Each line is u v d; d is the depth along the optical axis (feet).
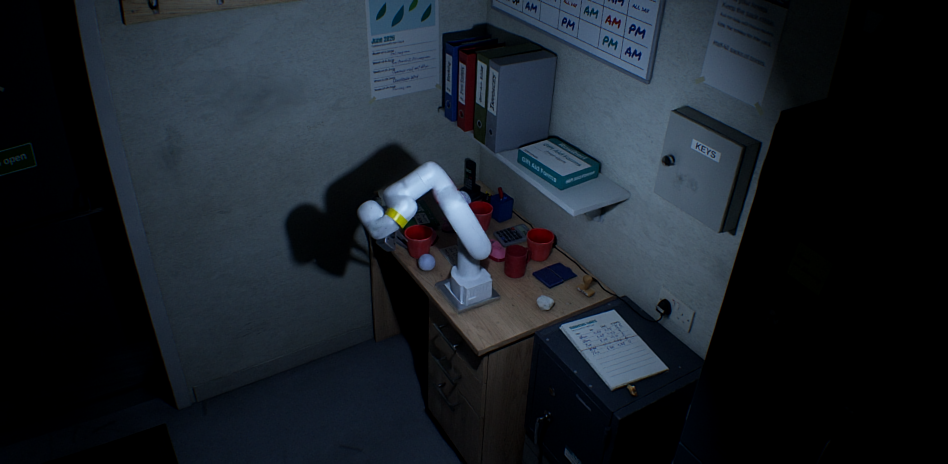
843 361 3.975
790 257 4.132
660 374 6.894
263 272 9.077
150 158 7.539
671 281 7.268
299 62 7.938
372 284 10.068
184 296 8.611
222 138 7.883
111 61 6.819
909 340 3.554
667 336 7.378
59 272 8.197
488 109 7.968
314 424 9.284
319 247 9.367
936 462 3.502
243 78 7.676
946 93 3.290
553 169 7.448
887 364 3.708
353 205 9.329
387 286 10.210
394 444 9.065
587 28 7.313
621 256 7.877
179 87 7.341
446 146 9.698
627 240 7.711
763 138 5.822
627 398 6.607
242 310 9.192
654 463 7.317
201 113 7.611
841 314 3.914
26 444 8.535
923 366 3.498
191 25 7.096
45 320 8.367
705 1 5.965
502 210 9.201
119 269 8.639
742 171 5.920
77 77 7.270
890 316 3.630
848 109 3.826
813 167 3.839
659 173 6.672
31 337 8.351
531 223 9.324
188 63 7.270
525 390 8.108
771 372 4.488
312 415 9.412
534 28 8.093
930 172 3.444
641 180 7.258
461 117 8.534
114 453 8.617
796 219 4.018
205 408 9.416
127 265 8.675
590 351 7.066
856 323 3.837
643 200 7.312
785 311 4.266
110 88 6.943
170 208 7.950
